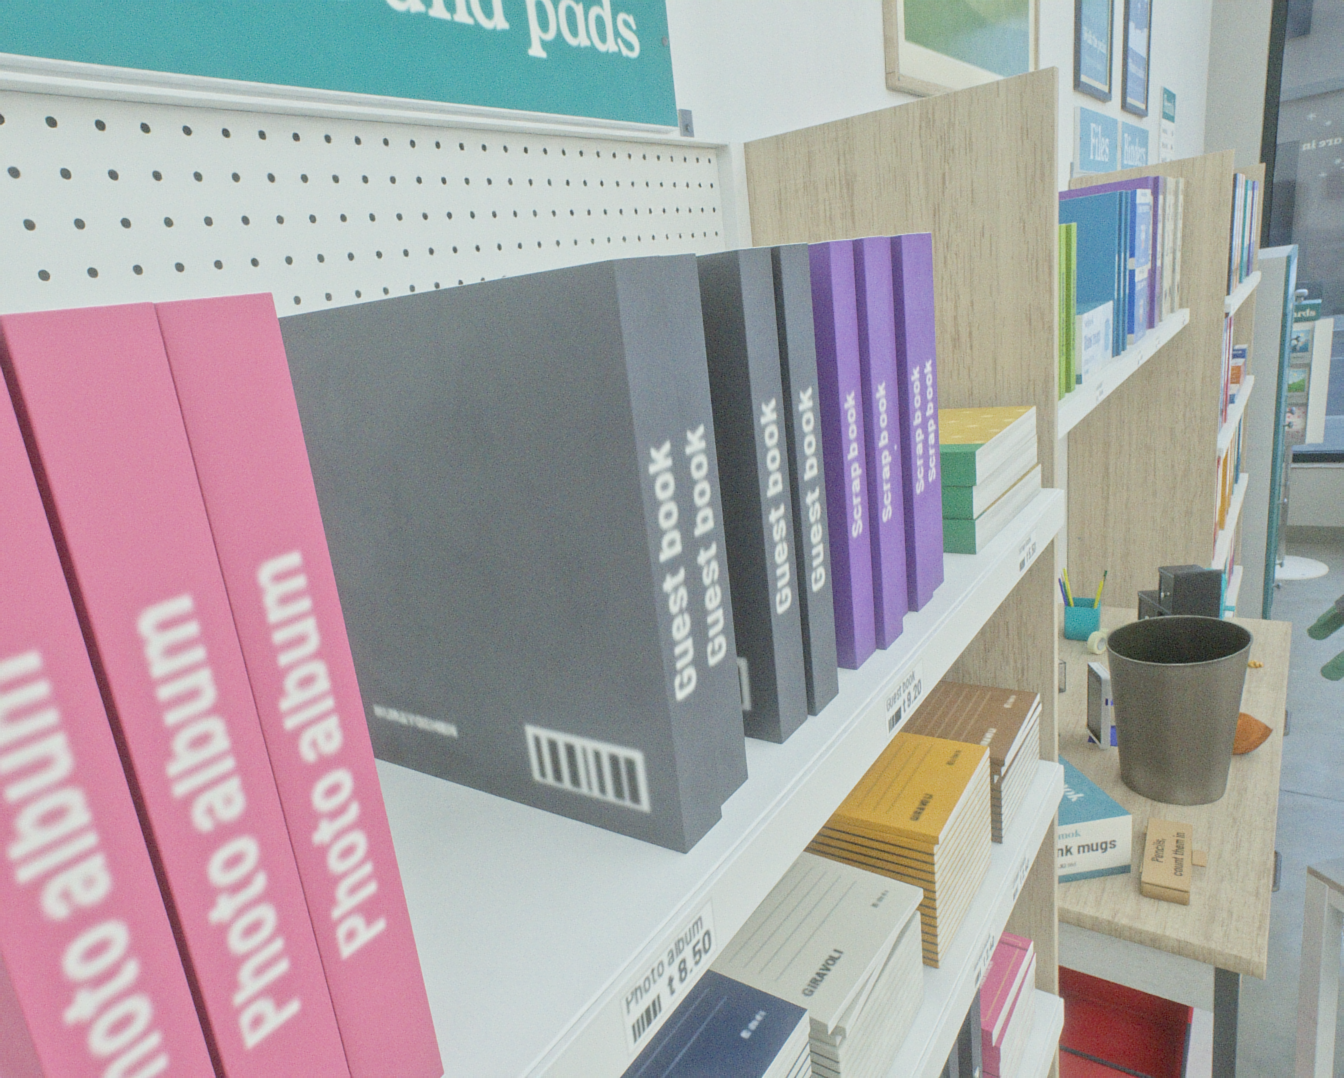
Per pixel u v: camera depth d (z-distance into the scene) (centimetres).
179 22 55.1
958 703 93.6
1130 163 321.2
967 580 67.4
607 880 38.6
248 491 23.1
